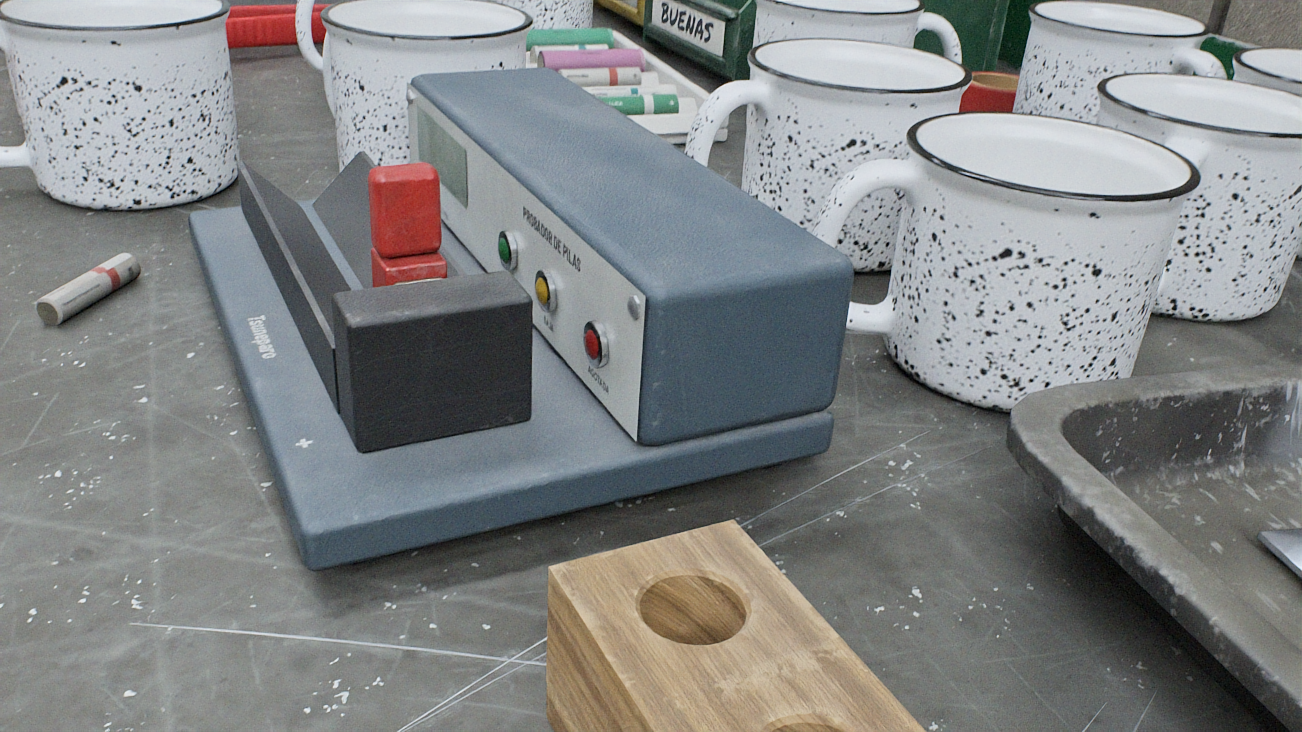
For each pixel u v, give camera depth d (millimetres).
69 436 322
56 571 270
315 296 322
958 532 306
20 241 442
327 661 249
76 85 445
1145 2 716
